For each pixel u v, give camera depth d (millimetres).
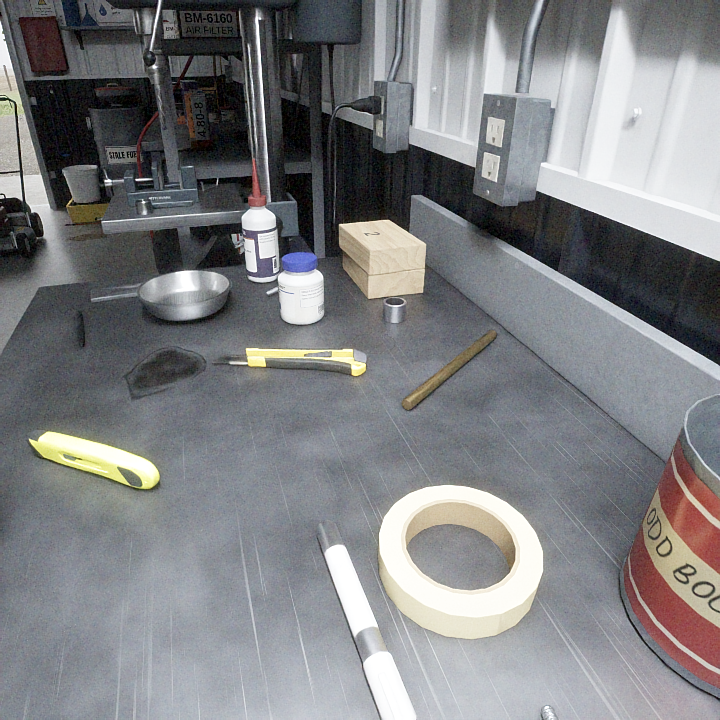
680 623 286
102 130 4168
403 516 373
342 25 993
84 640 314
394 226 827
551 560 369
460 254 771
